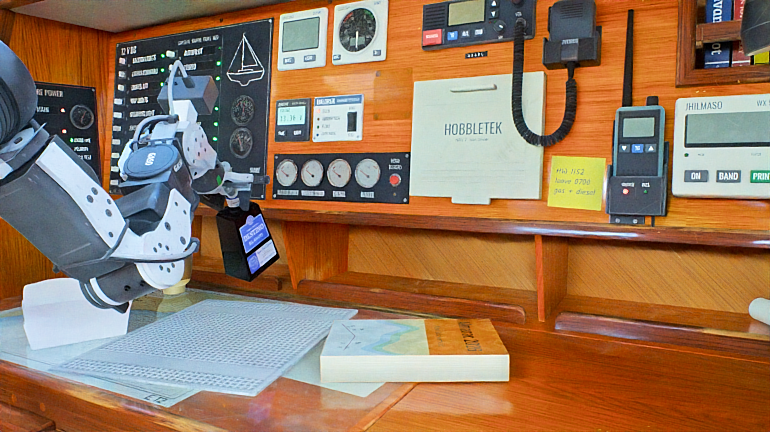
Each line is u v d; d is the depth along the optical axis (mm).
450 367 672
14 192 459
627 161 720
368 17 948
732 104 653
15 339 860
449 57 888
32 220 480
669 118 735
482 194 824
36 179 459
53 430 626
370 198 946
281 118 1035
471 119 834
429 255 1230
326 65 1002
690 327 787
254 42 1081
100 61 1281
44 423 622
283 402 629
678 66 719
